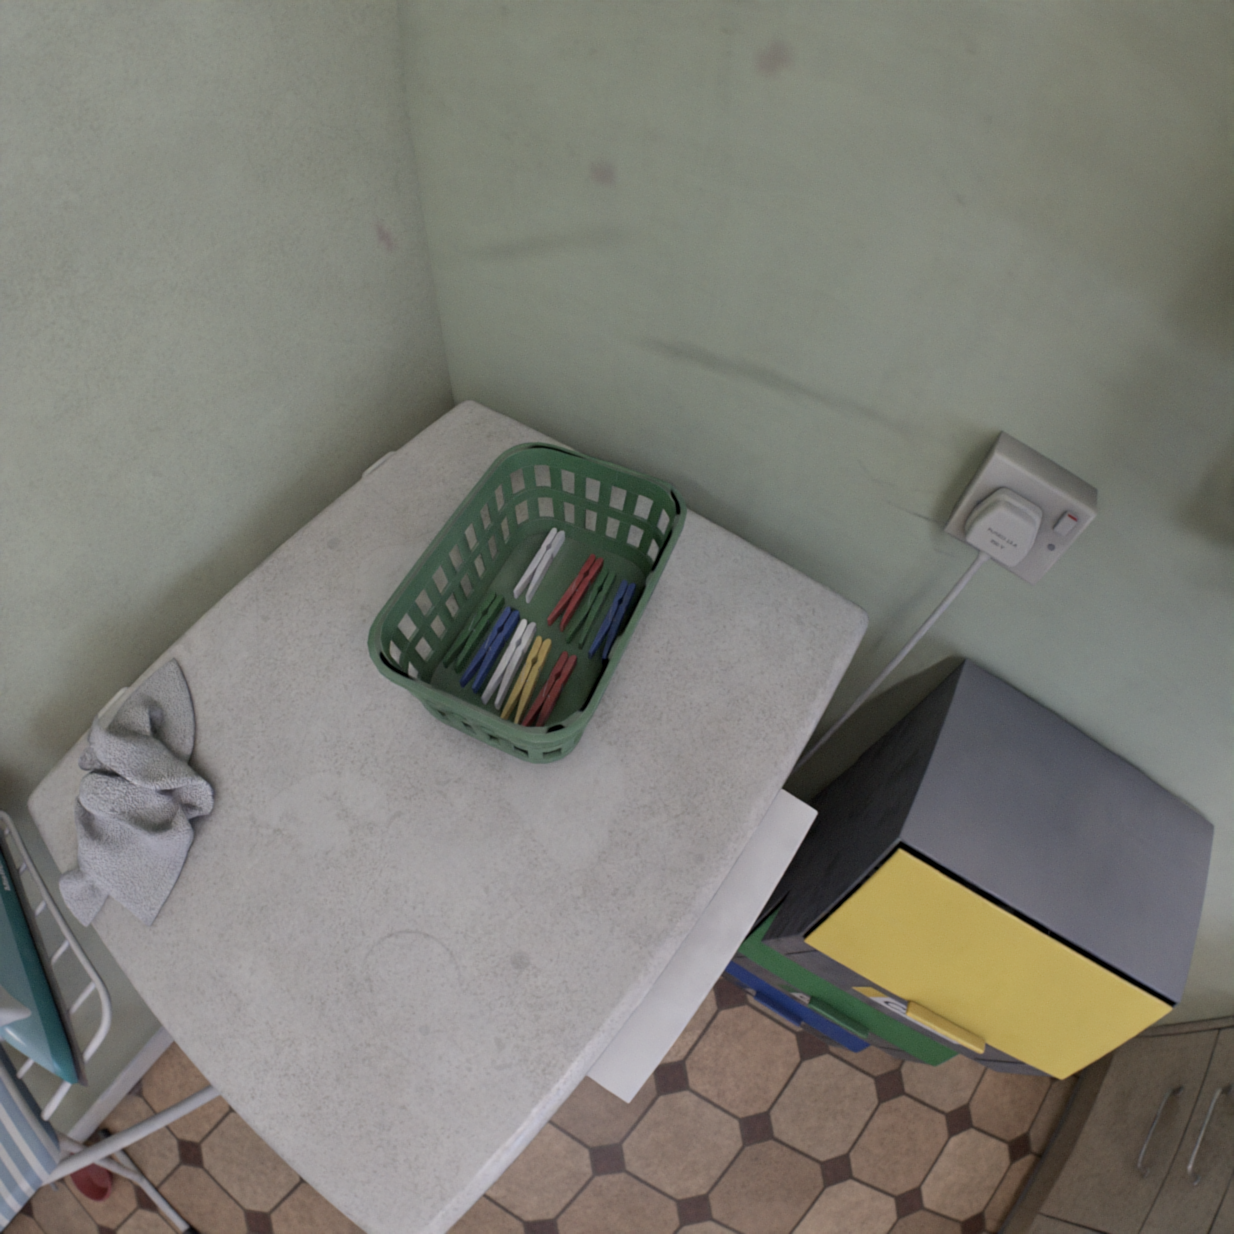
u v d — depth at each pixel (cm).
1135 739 43.6
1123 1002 33.7
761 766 41.4
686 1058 95.3
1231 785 37.0
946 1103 85.6
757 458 53.8
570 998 33.0
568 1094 30.3
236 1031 30.4
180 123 30.9
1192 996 56.6
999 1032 41.1
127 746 35.5
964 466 40.6
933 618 46.7
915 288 34.0
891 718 66.6
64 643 45.8
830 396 44.4
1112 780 43.3
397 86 43.2
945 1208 71.8
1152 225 20.6
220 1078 28.4
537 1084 30.0
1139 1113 56.0
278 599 48.7
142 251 35.1
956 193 27.7
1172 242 20.3
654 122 35.9
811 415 46.8
